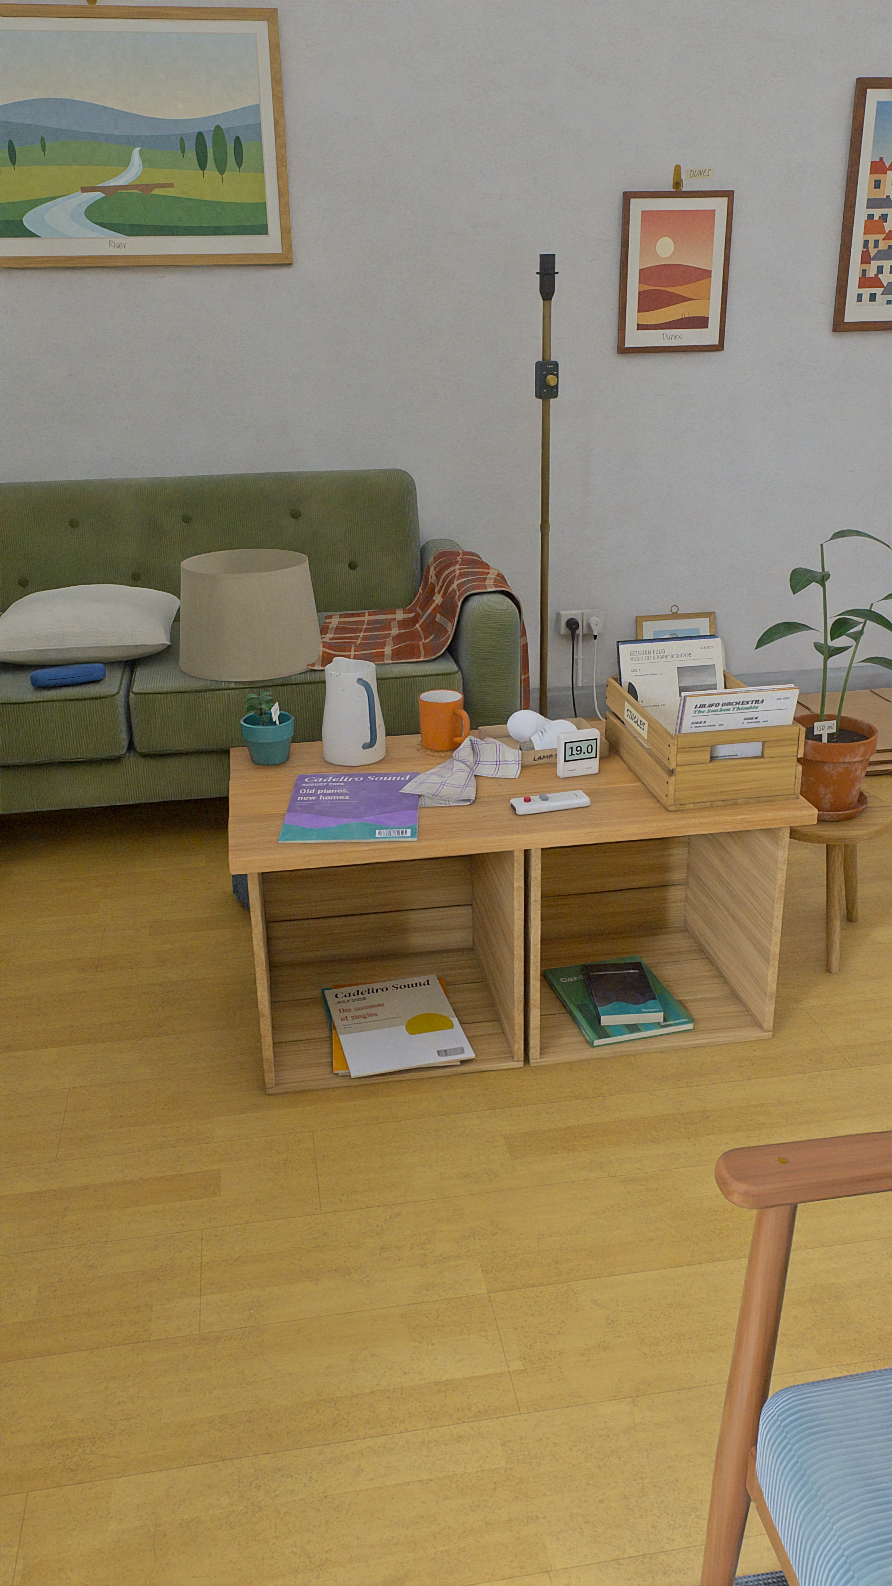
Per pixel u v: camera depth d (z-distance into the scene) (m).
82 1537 1.343
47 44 2.981
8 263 3.133
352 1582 1.290
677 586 3.748
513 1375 1.528
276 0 3.046
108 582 3.243
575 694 3.802
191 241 3.185
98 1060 2.170
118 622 2.847
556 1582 1.286
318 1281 1.678
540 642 3.419
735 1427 1.081
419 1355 1.559
